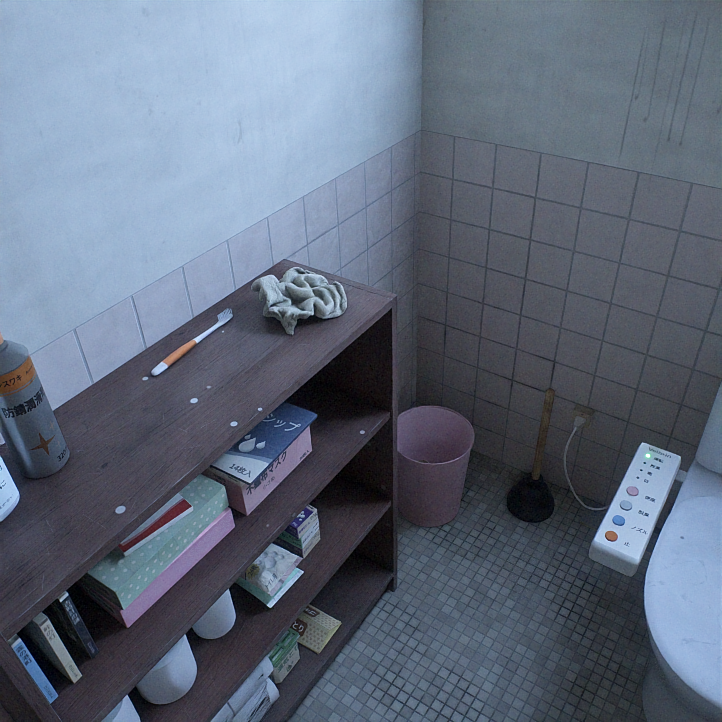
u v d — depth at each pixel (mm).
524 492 1863
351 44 1292
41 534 787
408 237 1745
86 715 872
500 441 2020
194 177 1071
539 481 1844
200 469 881
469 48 1445
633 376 1640
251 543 1093
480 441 2069
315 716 1464
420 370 2057
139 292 1054
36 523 800
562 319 1672
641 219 1427
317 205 1371
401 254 1743
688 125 1276
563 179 1481
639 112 1316
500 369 1873
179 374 1027
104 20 852
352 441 1277
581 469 1893
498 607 1667
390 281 1740
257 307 1172
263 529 1115
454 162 1615
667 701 1294
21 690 733
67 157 874
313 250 1411
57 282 923
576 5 1278
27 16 769
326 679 1532
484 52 1431
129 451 895
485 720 1445
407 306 1871
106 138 914
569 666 1536
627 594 1681
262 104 1145
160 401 977
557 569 1749
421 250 1813
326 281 1200
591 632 1602
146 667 930
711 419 1385
